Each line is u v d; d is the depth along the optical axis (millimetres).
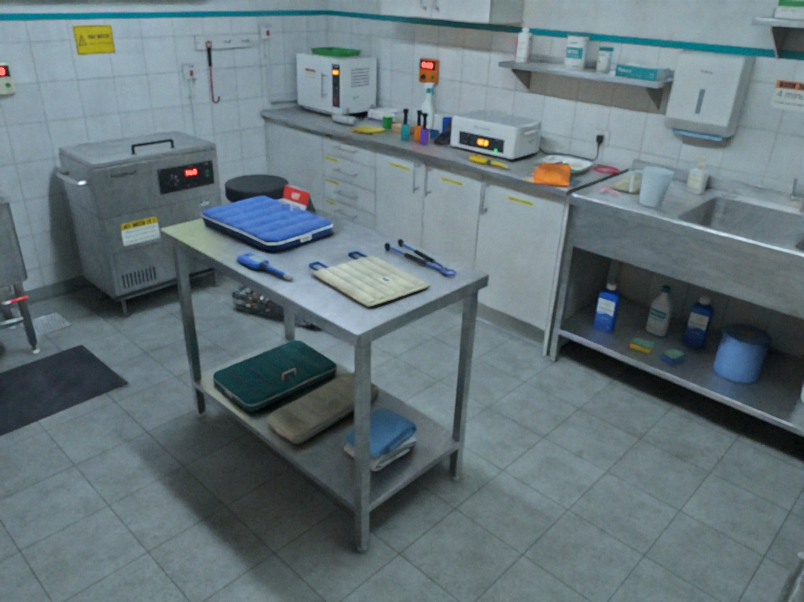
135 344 3364
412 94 4235
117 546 2188
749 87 2863
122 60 3654
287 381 2664
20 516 2293
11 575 2071
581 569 2166
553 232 3118
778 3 2533
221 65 4099
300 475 2527
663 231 2701
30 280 3693
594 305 3500
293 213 2489
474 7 3362
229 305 3791
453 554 2205
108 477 2482
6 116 3333
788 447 2781
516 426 2850
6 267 2993
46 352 3267
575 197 2932
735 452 2740
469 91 3914
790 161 2841
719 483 2565
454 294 2047
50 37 3357
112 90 3670
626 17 3146
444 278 2115
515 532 2302
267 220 2407
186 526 2277
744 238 2487
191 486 2454
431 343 3473
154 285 3638
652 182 2773
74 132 3598
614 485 2535
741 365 2821
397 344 3452
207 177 3651
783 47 2736
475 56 3807
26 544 2183
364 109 4344
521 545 2250
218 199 3757
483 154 3511
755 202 2919
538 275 3258
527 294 3344
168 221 3573
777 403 2725
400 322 1890
